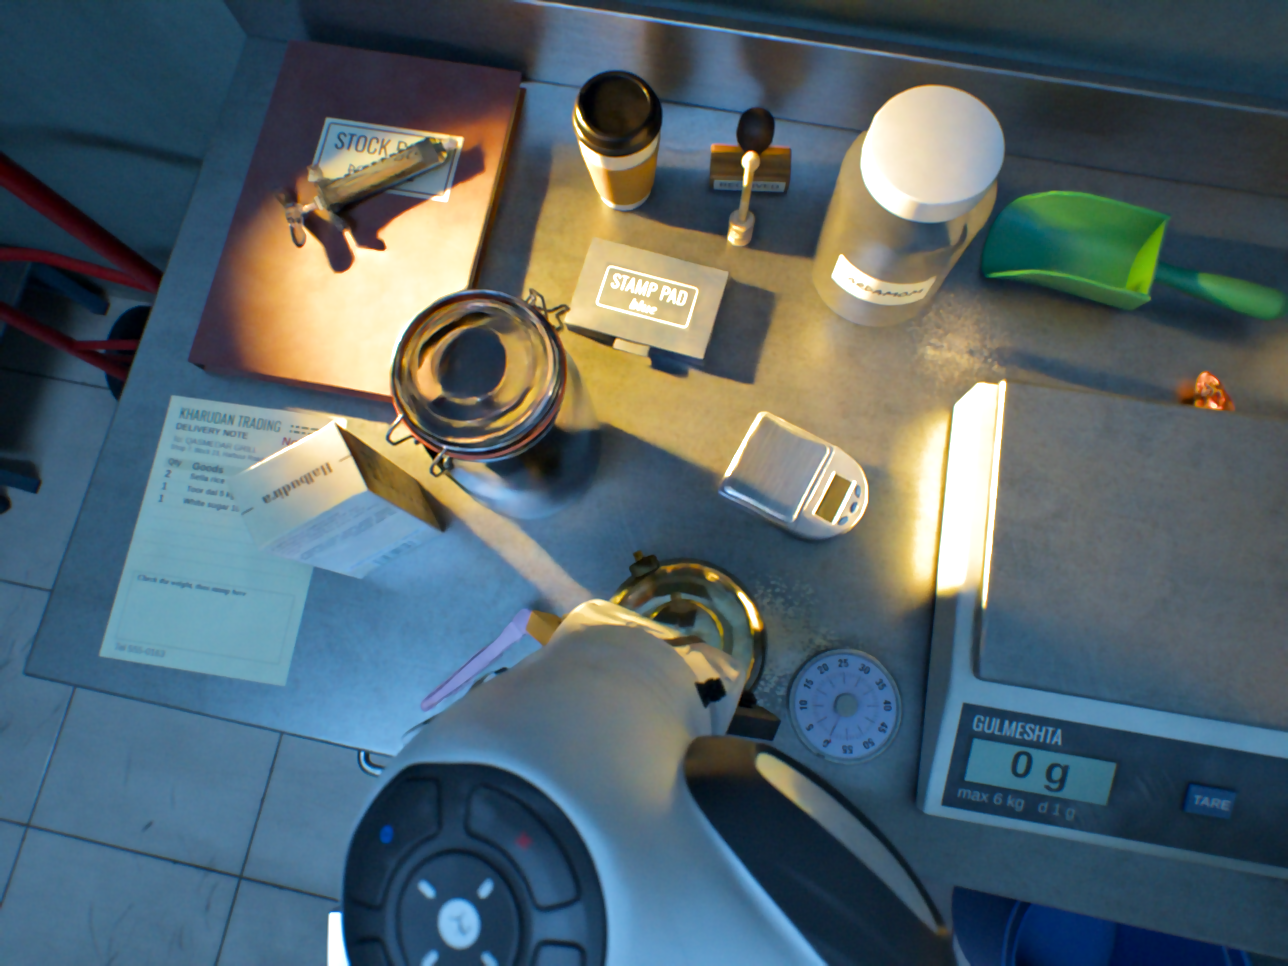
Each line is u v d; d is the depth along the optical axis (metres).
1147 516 0.535
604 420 0.652
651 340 0.646
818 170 0.692
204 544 0.642
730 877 0.213
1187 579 0.526
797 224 0.682
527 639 0.618
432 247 0.665
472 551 0.634
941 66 0.610
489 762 0.194
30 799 1.461
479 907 0.185
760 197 0.688
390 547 0.599
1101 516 0.536
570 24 0.646
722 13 0.644
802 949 0.208
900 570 0.619
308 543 0.508
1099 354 0.649
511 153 0.706
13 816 1.456
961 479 0.586
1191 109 0.601
